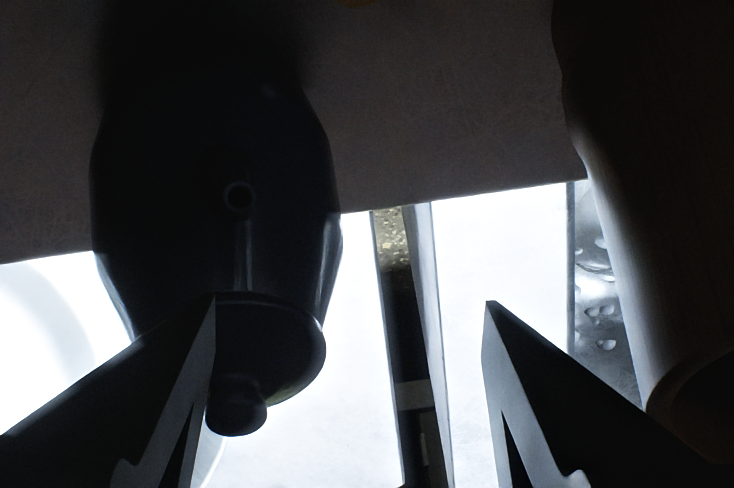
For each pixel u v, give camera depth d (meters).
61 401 0.259
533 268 0.896
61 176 0.567
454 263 0.886
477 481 1.027
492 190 0.596
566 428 0.257
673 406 0.488
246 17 0.529
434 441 2.170
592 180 0.508
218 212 0.495
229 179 0.476
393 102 0.561
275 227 0.498
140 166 0.507
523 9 0.539
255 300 0.487
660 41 0.486
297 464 1.254
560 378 0.271
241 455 1.239
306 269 0.502
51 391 0.971
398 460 1.266
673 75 0.479
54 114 0.548
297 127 0.520
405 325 2.287
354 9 0.532
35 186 0.569
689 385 0.505
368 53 0.545
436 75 0.555
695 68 0.475
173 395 0.265
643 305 0.468
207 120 0.509
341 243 0.521
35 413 0.255
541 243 0.883
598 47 0.502
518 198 0.857
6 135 0.552
